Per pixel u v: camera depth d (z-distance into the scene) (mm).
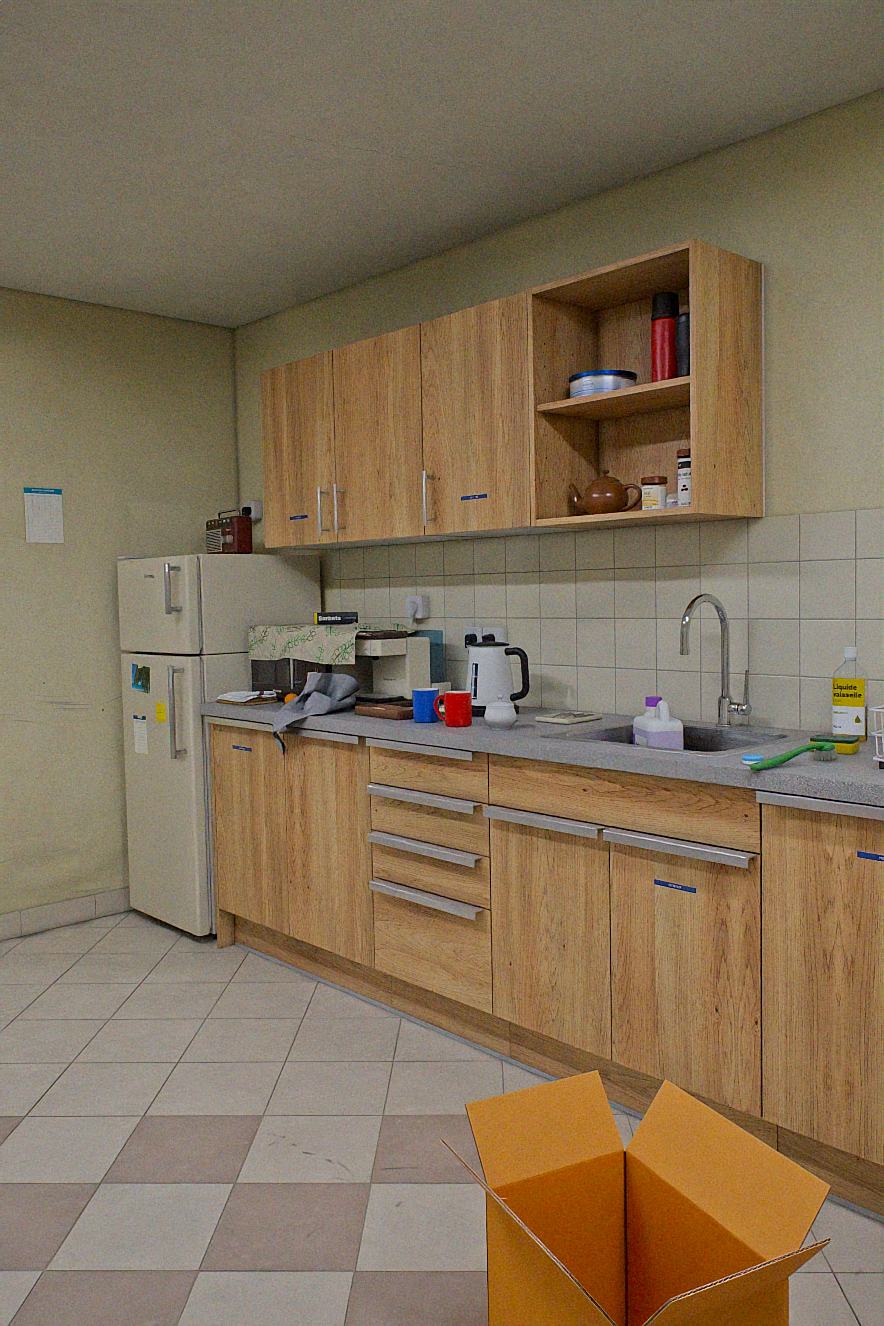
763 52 2334
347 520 3589
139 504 4345
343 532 3609
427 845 2958
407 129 2683
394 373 3370
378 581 3978
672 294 2791
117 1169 2379
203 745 3875
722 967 2292
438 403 3228
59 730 4141
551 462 3004
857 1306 1876
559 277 3265
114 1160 2418
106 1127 2569
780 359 2740
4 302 3951
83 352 4165
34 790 4080
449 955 2940
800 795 2110
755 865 2219
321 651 3531
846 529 2628
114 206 3165
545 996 2681
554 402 2905
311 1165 2378
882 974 2029
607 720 3035
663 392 2708
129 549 4321
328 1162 2389
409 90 2475
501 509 3058
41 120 2590
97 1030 3151
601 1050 2555
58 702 4135
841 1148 2111
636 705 3130
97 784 4255
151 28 2183
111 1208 2226
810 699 2723
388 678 3529
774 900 2191
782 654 2774
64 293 4047
